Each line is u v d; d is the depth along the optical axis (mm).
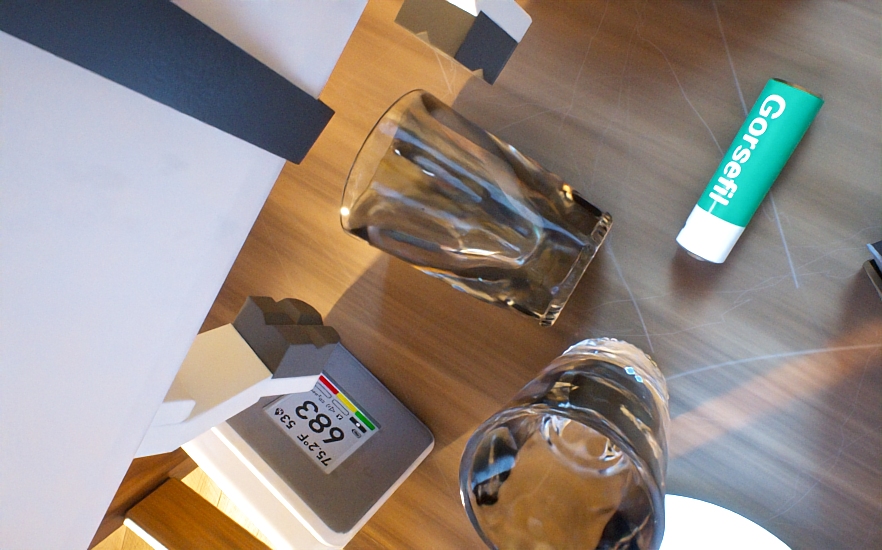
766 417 190
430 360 236
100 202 72
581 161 193
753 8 164
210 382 126
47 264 72
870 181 163
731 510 202
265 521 194
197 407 122
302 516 186
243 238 92
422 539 262
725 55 169
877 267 166
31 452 87
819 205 169
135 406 96
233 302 271
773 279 179
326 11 77
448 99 205
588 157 191
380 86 214
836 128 163
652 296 195
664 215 187
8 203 65
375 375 249
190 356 130
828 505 189
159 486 449
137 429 100
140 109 69
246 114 75
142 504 432
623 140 186
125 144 70
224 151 79
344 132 225
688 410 199
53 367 81
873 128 160
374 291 238
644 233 191
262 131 79
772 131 156
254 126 77
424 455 232
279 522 191
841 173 165
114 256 78
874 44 155
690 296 190
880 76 156
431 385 239
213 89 68
